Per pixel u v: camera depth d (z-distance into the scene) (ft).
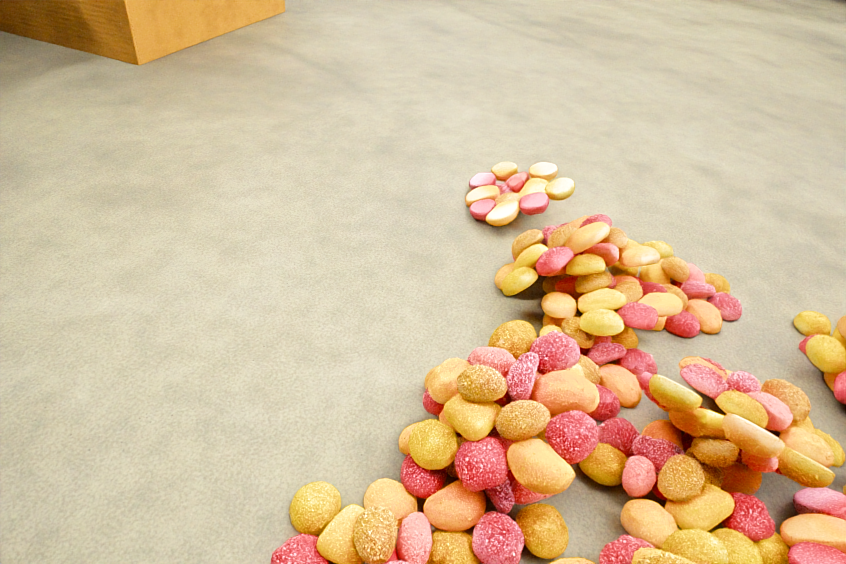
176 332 1.188
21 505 0.873
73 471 0.925
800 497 0.951
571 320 1.193
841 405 1.176
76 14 2.332
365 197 1.673
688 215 1.745
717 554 0.763
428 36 3.010
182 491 0.914
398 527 0.892
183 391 1.070
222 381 1.097
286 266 1.390
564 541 0.854
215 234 1.469
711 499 0.880
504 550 0.820
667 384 0.880
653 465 0.946
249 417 1.037
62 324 1.179
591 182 1.862
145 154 1.770
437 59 2.722
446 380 0.961
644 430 1.047
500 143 2.039
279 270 1.375
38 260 1.332
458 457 0.865
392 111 2.186
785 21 4.073
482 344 1.233
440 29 3.134
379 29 3.039
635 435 1.021
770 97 2.698
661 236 1.637
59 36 2.443
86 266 1.329
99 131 1.867
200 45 2.613
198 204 1.573
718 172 2.001
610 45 3.166
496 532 0.832
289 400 1.074
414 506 0.902
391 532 0.811
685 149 2.133
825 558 0.811
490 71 2.647
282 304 1.282
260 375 1.116
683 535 0.801
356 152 1.893
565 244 1.251
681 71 2.899
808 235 1.711
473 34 3.109
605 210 1.727
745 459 0.889
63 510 0.873
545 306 1.241
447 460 0.884
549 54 2.935
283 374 1.123
